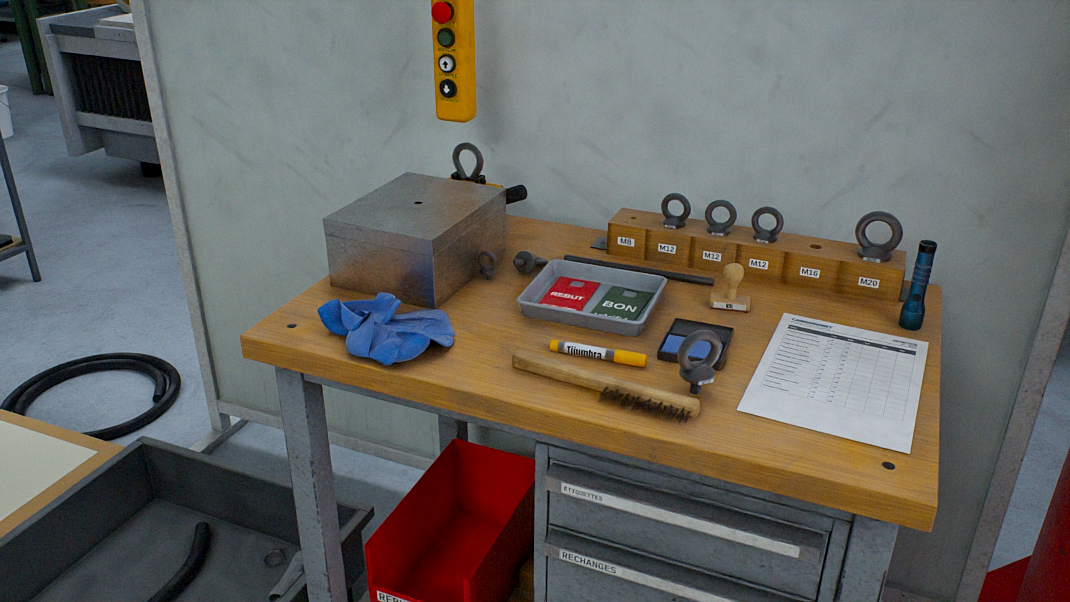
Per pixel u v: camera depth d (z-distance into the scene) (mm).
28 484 2025
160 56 2018
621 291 1431
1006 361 1557
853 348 1284
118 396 2699
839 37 1442
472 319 1356
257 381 2357
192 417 2603
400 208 1440
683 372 1157
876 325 1347
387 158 1891
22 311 3183
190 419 2594
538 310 1343
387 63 1793
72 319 3132
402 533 1702
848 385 1196
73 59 4125
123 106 4127
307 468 1421
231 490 2022
